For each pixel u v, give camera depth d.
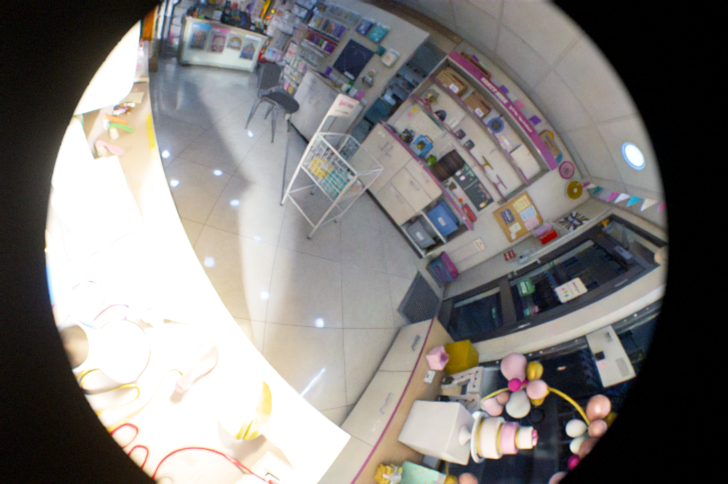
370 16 1.328
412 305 1.932
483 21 0.733
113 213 0.153
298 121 2.231
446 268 2.344
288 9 2.083
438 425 0.582
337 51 1.789
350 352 1.244
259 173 1.576
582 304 0.692
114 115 0.194
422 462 0.591
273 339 0.990
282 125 2.243
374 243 2.086
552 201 1.503
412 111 2.031
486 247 2.179
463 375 0.938
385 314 1.642
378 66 1.675
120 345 0.083
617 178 0.601
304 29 1.738
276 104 1.546
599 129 0.550
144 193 0.233
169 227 0.253
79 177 0.078
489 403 0.703
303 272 1.372
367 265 1.835
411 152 1.926
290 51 2.053
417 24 1.361
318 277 1.430
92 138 0.143
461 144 1.719
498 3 0.444
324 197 1.973
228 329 0.250
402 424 0.696
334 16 1.493
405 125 2.173
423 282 2.291
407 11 1.293
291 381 0.907
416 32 1.242
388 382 1.007
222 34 1.527
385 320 1.604
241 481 0.110
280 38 2.611
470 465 1.072
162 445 0.084
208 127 1.414
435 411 0.669
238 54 2.084
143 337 0.129
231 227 1.172
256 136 1.804
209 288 0.262
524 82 1.048
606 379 0.285
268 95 1.599
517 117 1.240
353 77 1.881
